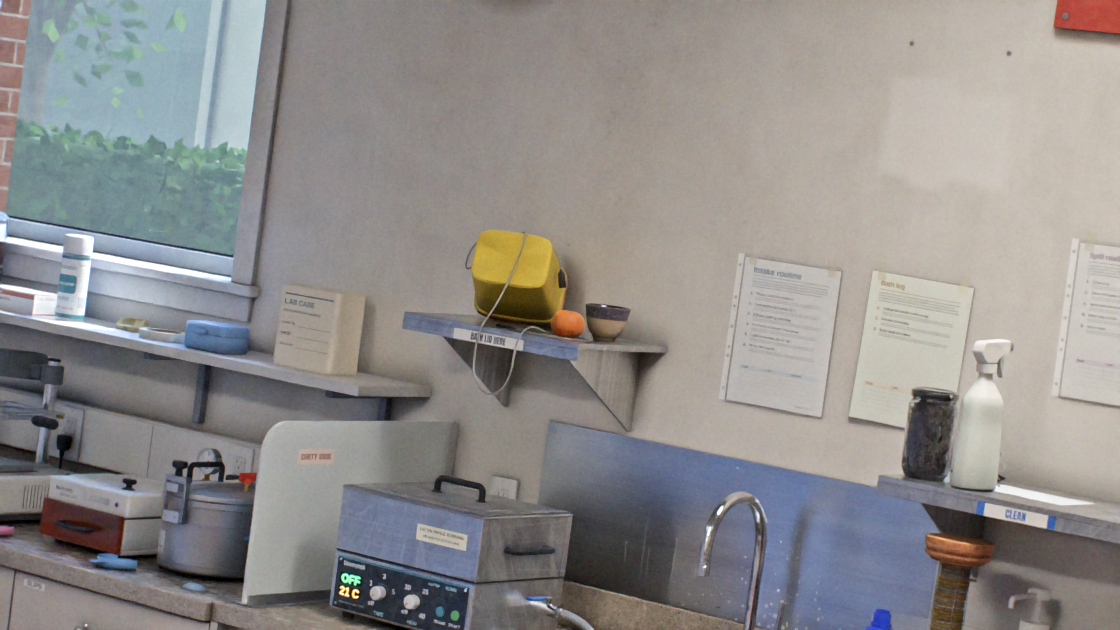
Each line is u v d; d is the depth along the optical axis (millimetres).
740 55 5769
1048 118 5379
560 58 6023
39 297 6635
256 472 6419
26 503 6339
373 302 6296
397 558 5631
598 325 5767
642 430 5885
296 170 6431
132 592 5810
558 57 6026
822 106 5658
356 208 6329
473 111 6150
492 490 6087
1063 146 5360
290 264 6435
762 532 5616
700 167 5818
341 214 6353
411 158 6244
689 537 5809
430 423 6079
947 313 5488
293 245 6431
